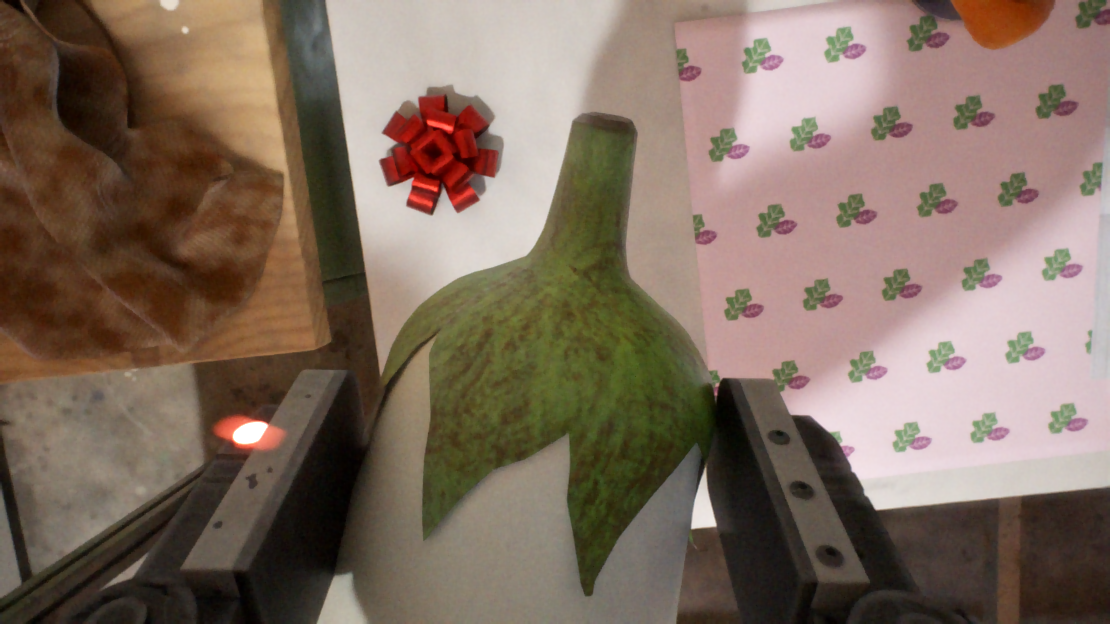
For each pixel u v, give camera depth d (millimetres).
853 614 60
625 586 84
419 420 85
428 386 84
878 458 432
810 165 410
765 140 408
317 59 495
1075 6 399
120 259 369
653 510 85
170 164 381
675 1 398
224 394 1183
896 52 401
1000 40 226
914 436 430
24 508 1207
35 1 367
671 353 88
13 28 339
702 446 89
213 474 82
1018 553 1074
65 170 347
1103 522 1213
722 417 96
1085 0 398
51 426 1189
